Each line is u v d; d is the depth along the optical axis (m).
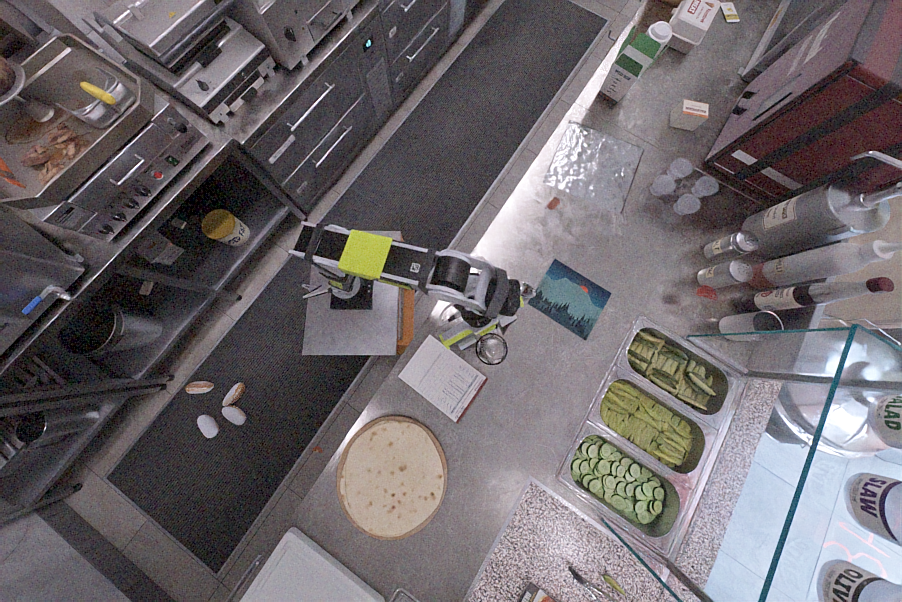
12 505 1.223
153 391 1.462
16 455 1.224
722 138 0.827
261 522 1.401
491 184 1.828
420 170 1.839
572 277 0.760
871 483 0.365
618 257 0.777
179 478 1.435
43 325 0.901
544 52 2.070
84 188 0.819
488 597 0.606
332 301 0.836
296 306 1.635
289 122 1.230
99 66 0.890
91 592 1.195
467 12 1.908
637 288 0.759
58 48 0.882
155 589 1.318
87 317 1.236
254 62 1.091
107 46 1.078
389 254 0.389
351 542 0.622
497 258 0.769
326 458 1.468
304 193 1.553
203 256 1.478
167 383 1.530
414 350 0.712
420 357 0.701
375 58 1.443
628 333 0.732
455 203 1.796
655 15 0.968
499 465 0.661
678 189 0.826
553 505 0.645
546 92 1.993
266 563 0.594
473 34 2.089
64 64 0.889
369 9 1.260
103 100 0.715
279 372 1.554
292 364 1.564
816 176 0.714
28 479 1.245
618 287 0.759
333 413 1.518
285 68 1.182
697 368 0.750
